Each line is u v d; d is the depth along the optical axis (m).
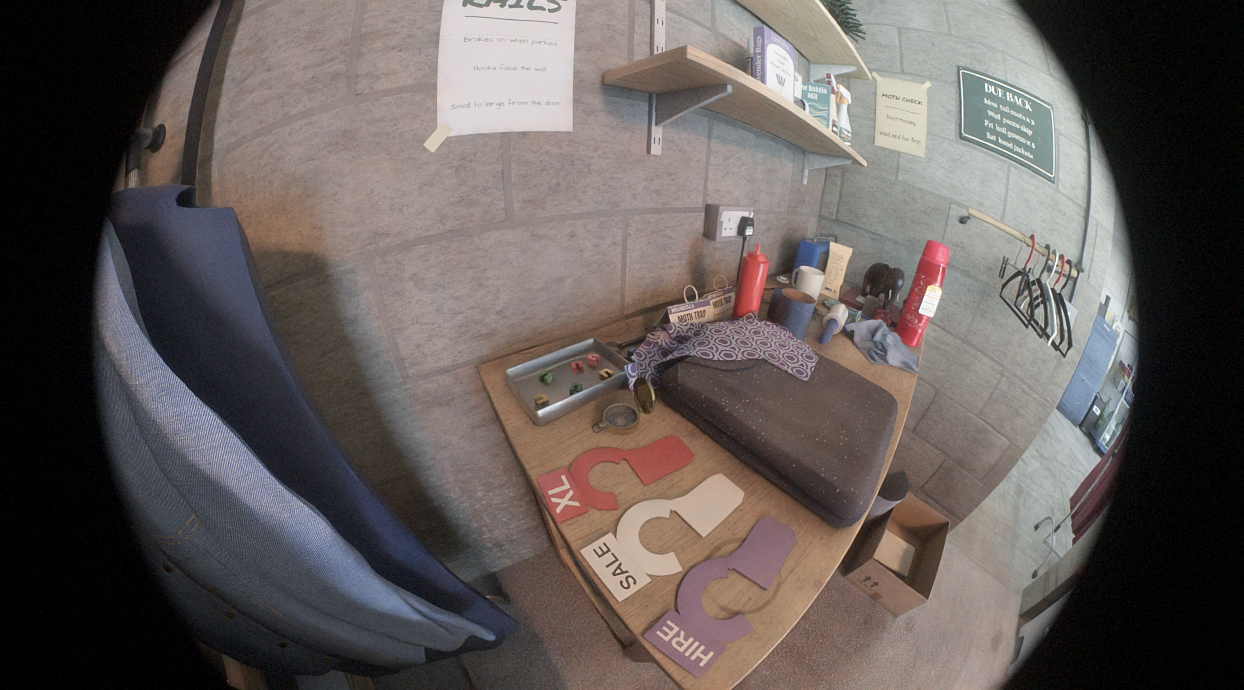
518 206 0.440
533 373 0.483
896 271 0.659
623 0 0.327
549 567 0.916
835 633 0.566
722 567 0.229
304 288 0.289
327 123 0.215
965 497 0.597
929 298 0.515
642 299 0.680
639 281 0.652
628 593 0.211
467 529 0.691
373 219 0.320
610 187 0.513
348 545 0.109
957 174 0.495
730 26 0.446
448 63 0.270
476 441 0.589
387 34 0.195
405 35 0.211
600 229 0.543
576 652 0.640
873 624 0.532
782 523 0.265
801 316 0.540
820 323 0.681
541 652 0.627
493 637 0.290
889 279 0.686
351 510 0.162
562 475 0.325
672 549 0.252
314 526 0.084
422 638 0.197
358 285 0.343
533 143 0.403
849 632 0.547
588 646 0.662
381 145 0.280
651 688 0.525
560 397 0.440
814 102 0.587
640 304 0.684
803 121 0.444
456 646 0.259
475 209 0.403
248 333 0.090
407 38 0.215
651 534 0.267
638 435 0.386
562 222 0.496
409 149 0.306
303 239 0.263
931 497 0.757
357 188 0.286
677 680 0.139
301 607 0.090
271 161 0.183
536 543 0.917
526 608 0.764
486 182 0.393
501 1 0.247
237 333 0.083
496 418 0.595
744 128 0.620
